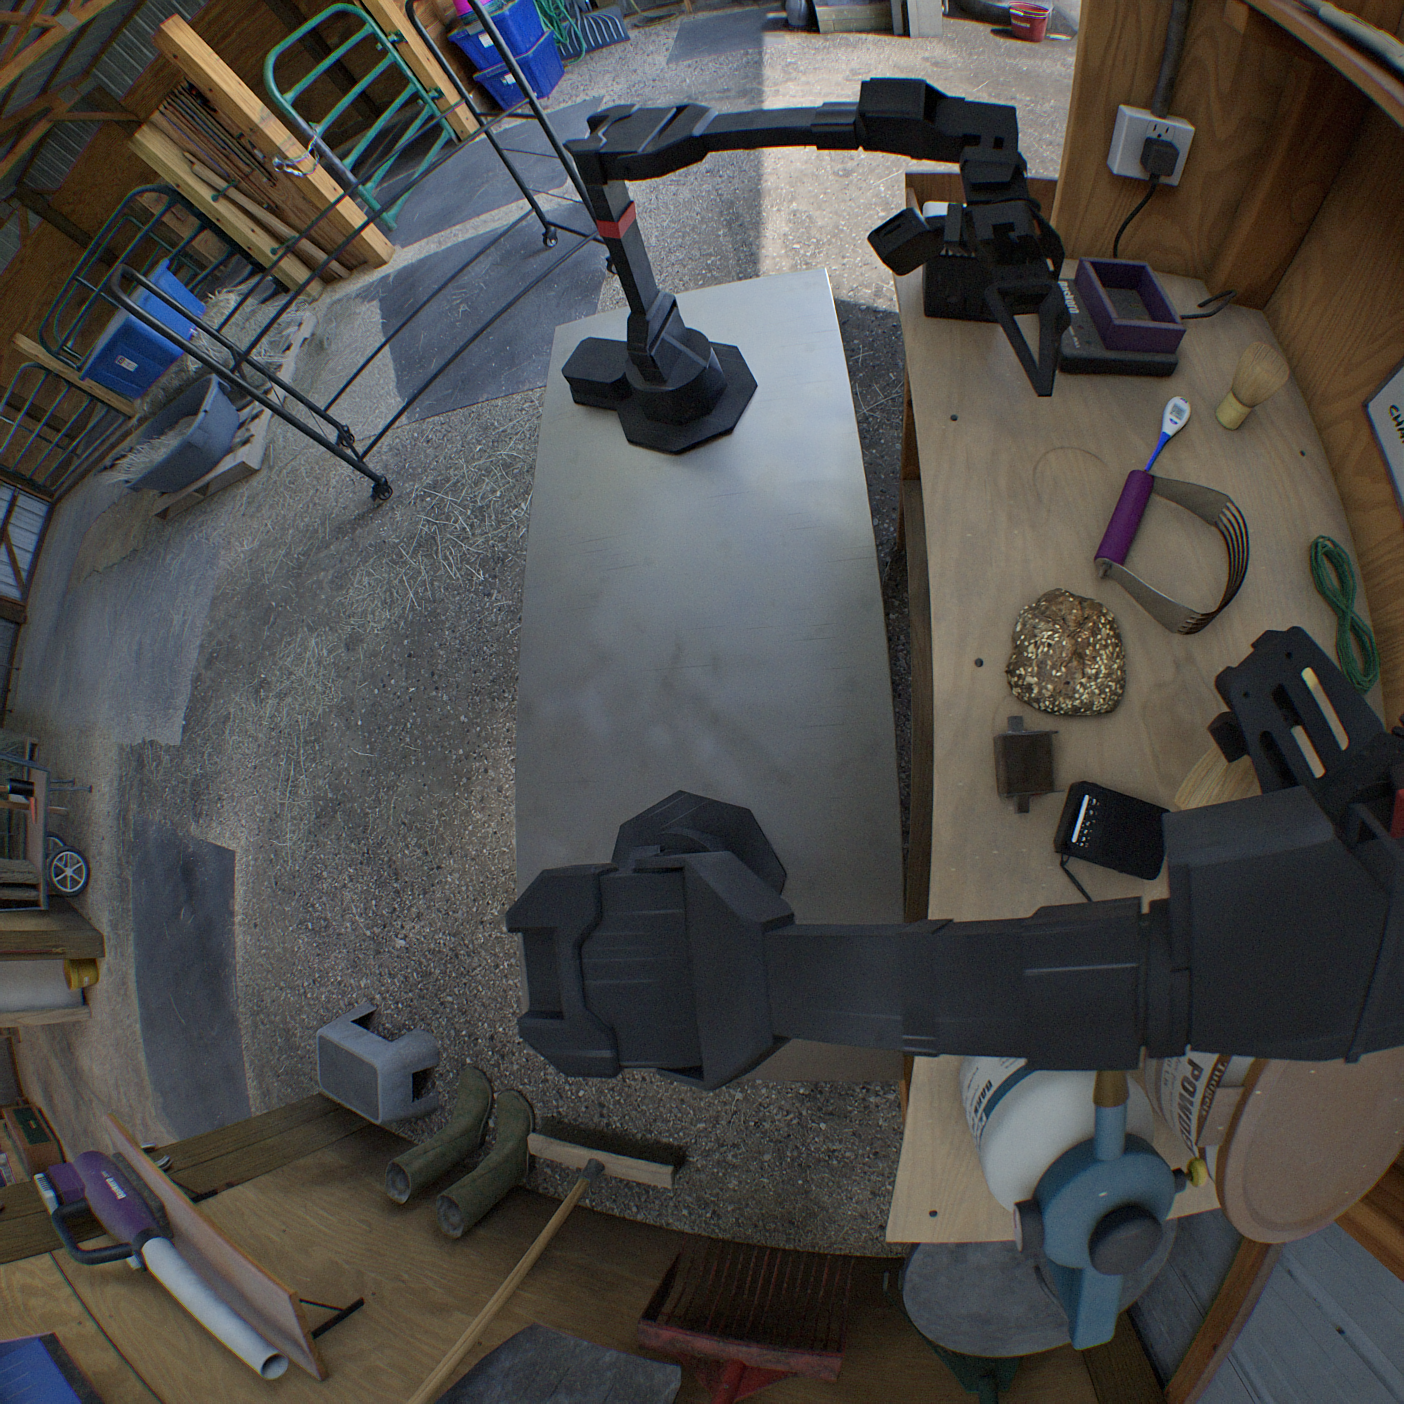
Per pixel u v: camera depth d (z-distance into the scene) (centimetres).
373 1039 136.2
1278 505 42.8
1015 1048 14.3
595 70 247.9
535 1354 62.6
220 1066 170.0
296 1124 130.0
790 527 72.2
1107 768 44.5
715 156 190.9
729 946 21.3
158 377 188.3
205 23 146.4
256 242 195.7
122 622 251.0
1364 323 28.3
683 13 254.1
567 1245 107.8
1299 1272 30.7
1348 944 7.7
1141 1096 26.2
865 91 26.6
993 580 50.0
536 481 83.8
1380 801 11.6
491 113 126.6
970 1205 39.3
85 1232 43.3
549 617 78.4
